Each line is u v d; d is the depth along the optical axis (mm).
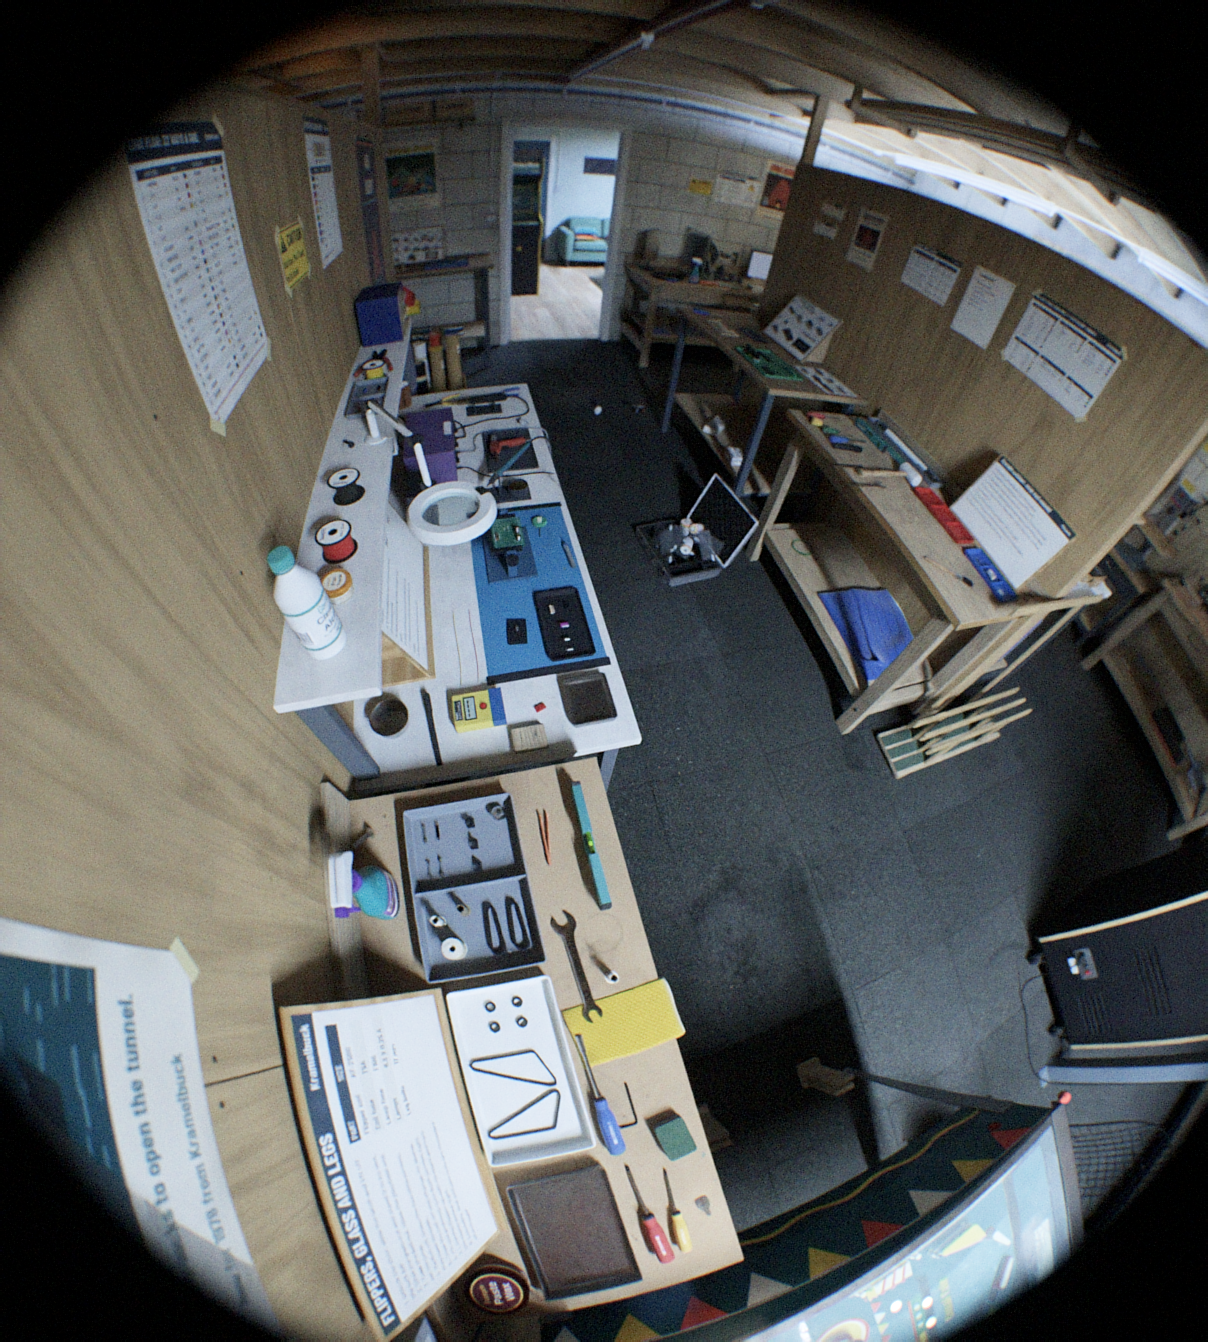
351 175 957
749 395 2950
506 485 1468
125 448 297
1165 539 1863
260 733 567
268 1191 244
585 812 839
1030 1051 1283
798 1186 1067
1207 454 1489
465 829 834
